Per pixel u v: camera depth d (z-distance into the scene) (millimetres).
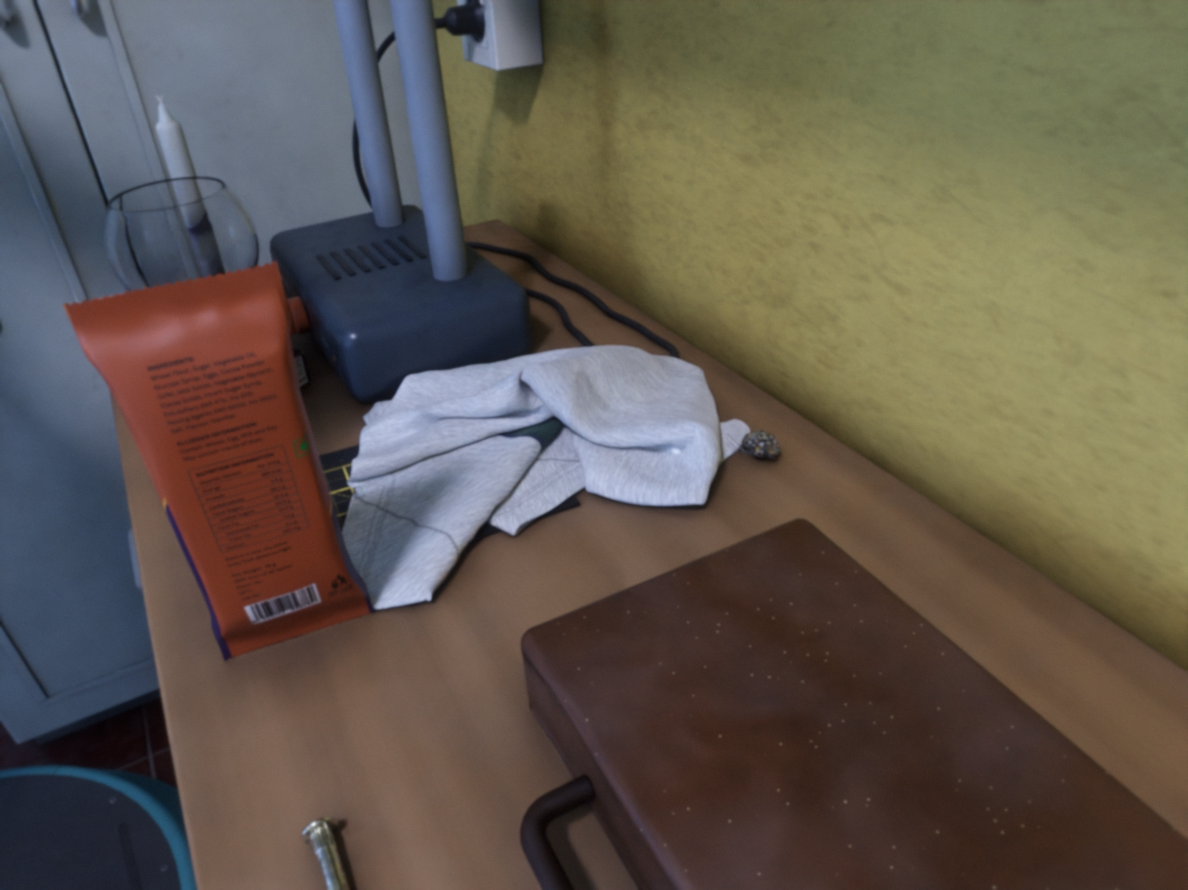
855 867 266
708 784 293
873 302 506
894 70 438
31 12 817
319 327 637
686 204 644
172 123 693
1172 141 331
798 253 551
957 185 427
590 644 350
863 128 469
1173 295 350
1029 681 384
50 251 926
